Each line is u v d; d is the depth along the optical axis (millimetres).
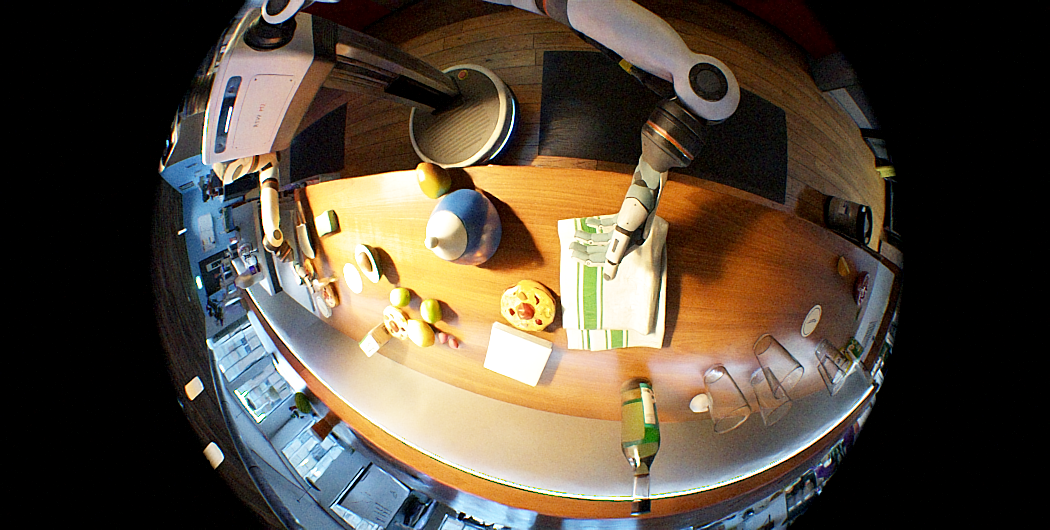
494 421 501
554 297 429
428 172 360
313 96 252
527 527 378
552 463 389
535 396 527
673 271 357
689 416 436
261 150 241
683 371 404
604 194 353
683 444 376
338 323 717
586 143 1030
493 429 477
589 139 1022
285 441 2917
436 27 971
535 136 1086
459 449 409
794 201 730
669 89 824
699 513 194
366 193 480
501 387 547
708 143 849
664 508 214
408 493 2154
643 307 366
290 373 546
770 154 722
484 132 889
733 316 342
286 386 4239
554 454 412
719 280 335
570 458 400
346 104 1298
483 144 908
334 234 563
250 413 2215
